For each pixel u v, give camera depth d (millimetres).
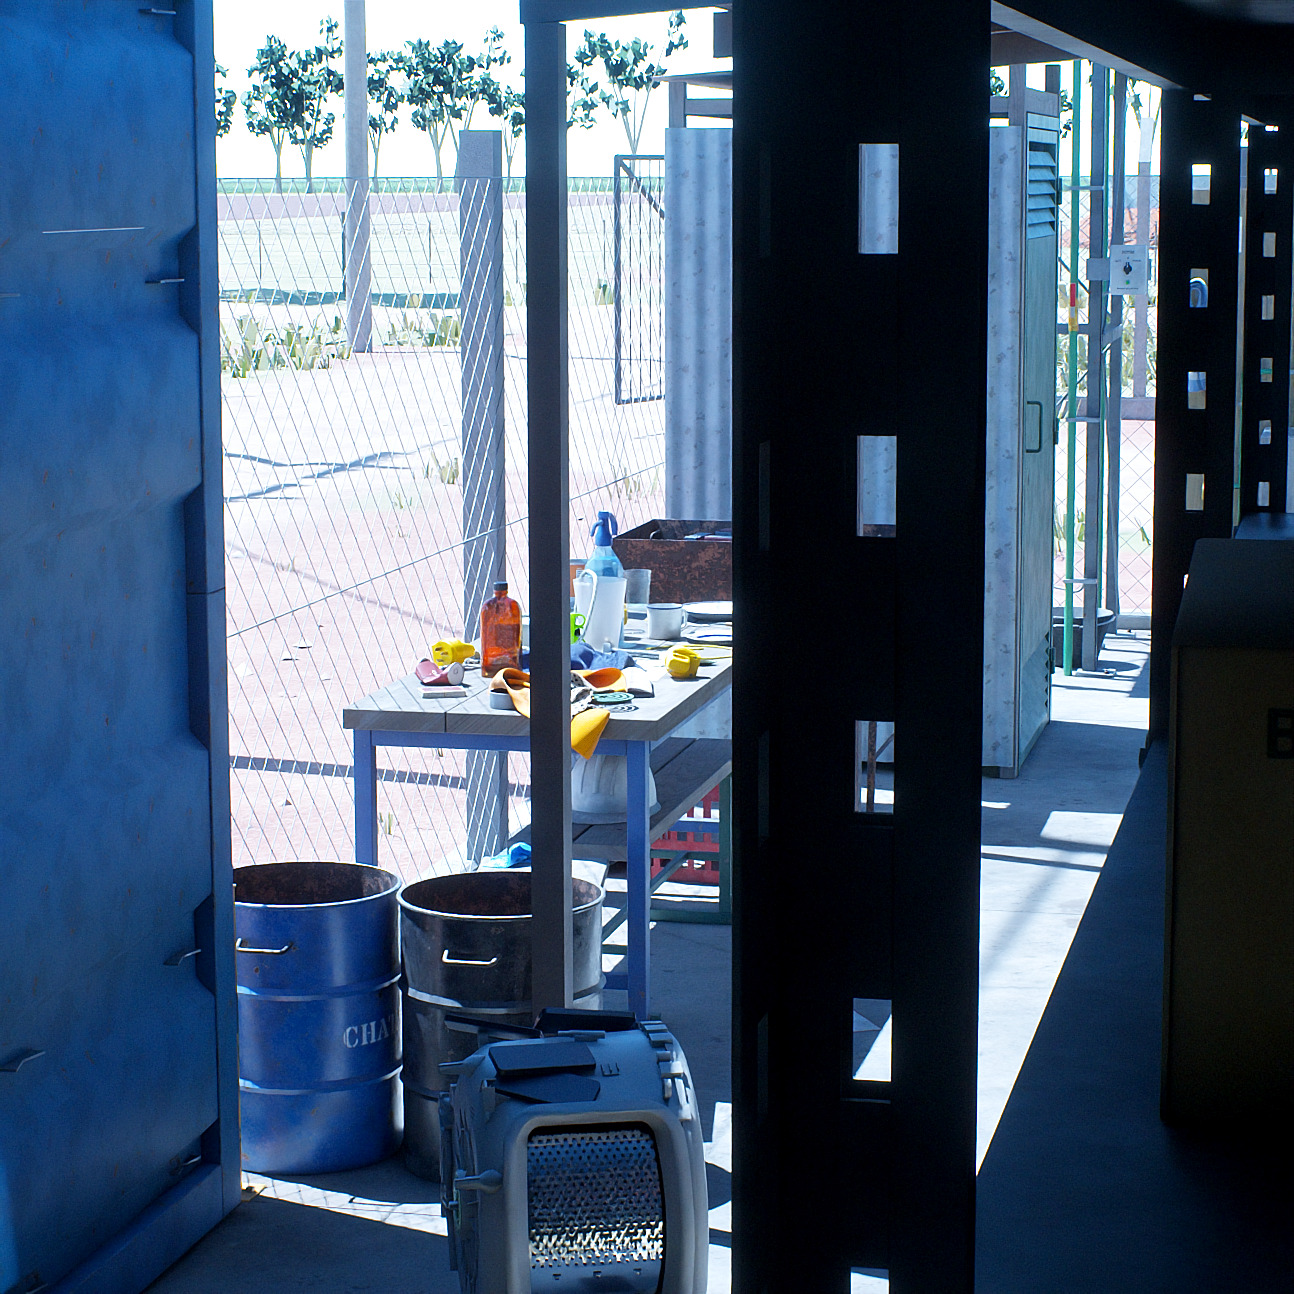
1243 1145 872
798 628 547
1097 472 11580
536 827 5552
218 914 5479
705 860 8259
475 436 8040
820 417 541
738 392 509
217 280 5379
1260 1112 885
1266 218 2483
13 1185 4678
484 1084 4675
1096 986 1044
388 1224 5570
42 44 4654
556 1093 4688
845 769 561
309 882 6144
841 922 553
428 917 5724
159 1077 5242
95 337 4925
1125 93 12183
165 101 5135
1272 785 870
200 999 5439
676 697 6664
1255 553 1072
